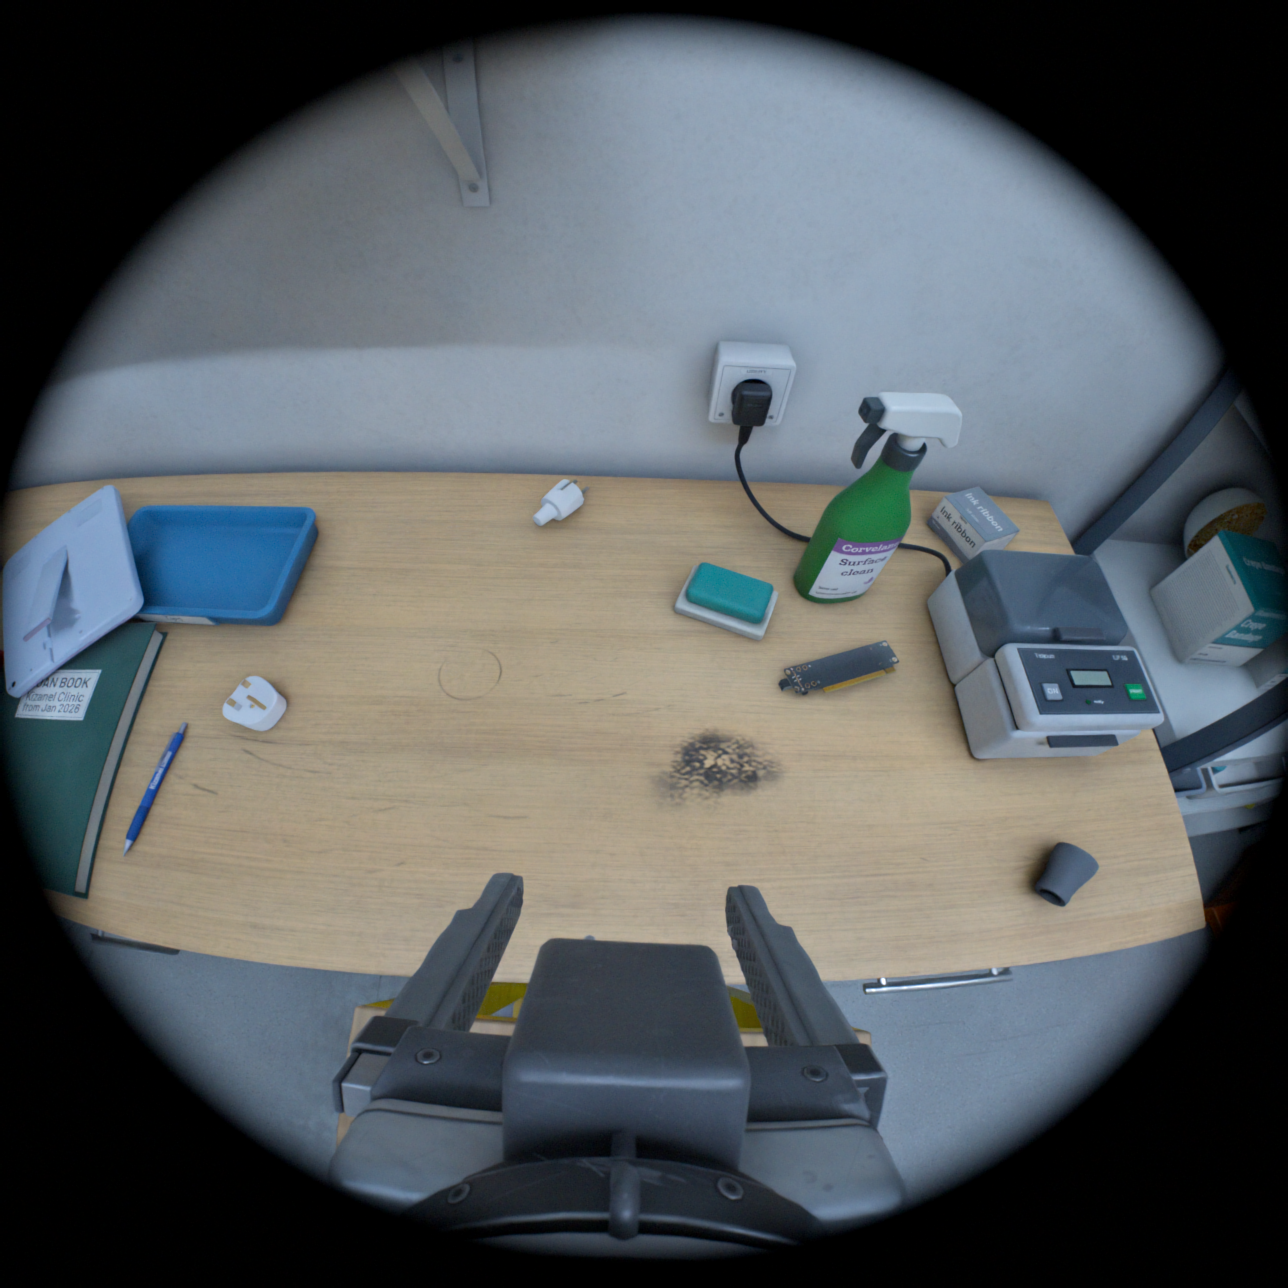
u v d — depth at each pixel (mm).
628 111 387
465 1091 82
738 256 493
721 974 90
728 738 543
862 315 541
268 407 633
